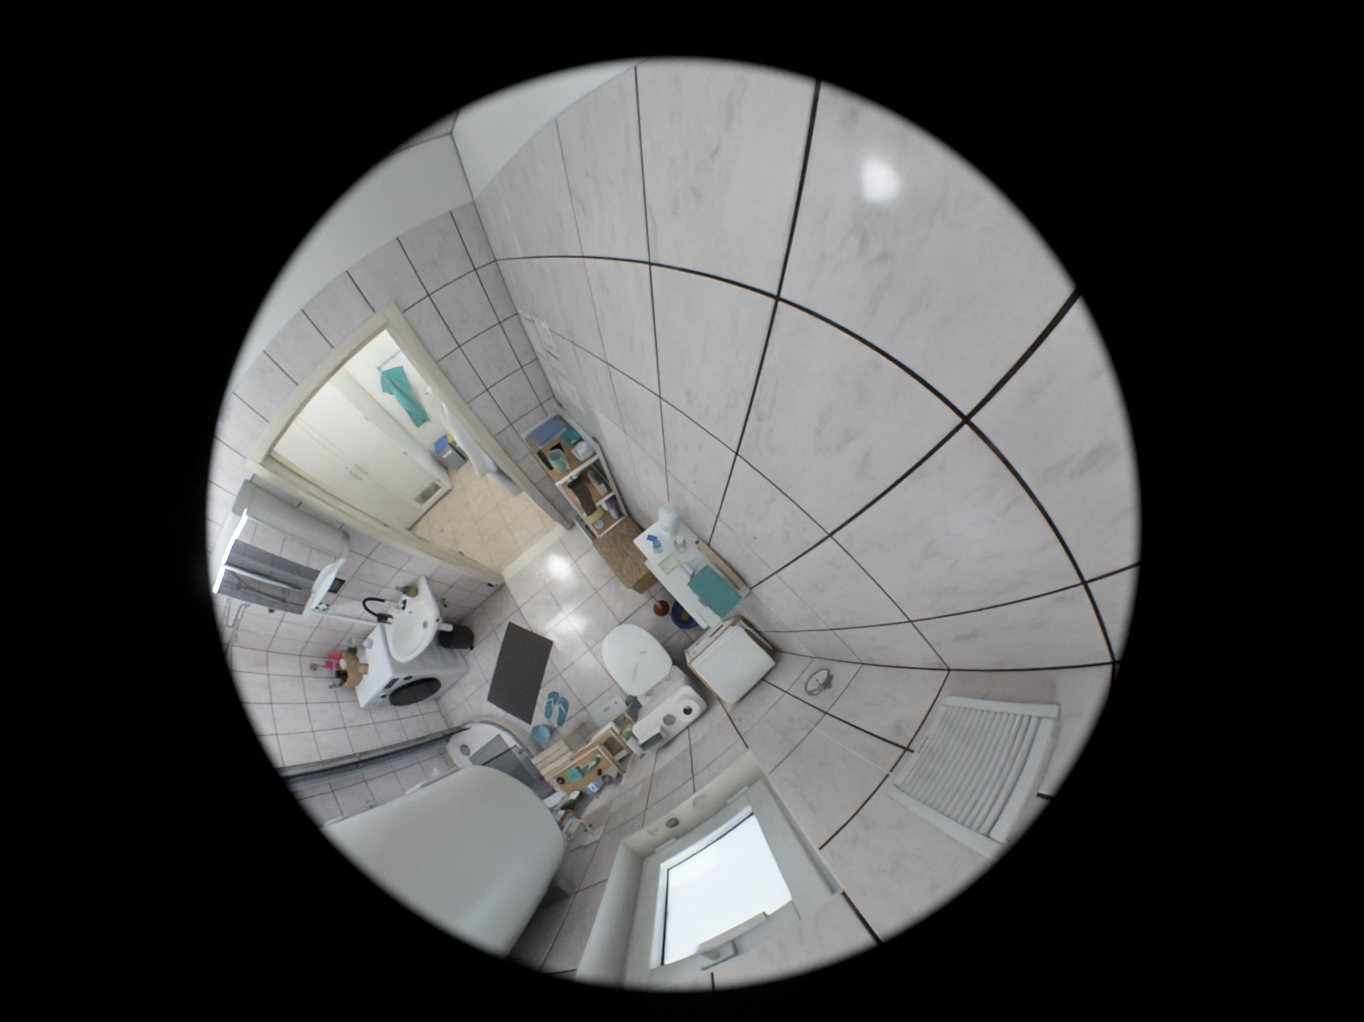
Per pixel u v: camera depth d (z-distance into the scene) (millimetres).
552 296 489
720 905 174
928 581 231
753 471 410
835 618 476
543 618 1969
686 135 81
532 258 411
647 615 1980
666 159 111
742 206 126
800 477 331
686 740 876
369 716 861
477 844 199
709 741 737
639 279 280
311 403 781
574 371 752
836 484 285
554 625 1947
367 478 1577
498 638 1884
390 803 172
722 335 265
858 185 62
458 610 1805
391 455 1696
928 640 269
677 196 146
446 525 2359
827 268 129
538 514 2376
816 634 603
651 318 329
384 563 999
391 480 1832
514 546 2241
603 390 675
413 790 258
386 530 936
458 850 162
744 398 316
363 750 640
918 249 71
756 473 407
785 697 649
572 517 2213
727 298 220
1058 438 58
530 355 990
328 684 691
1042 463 75
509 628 1914
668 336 334
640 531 1698
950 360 105
